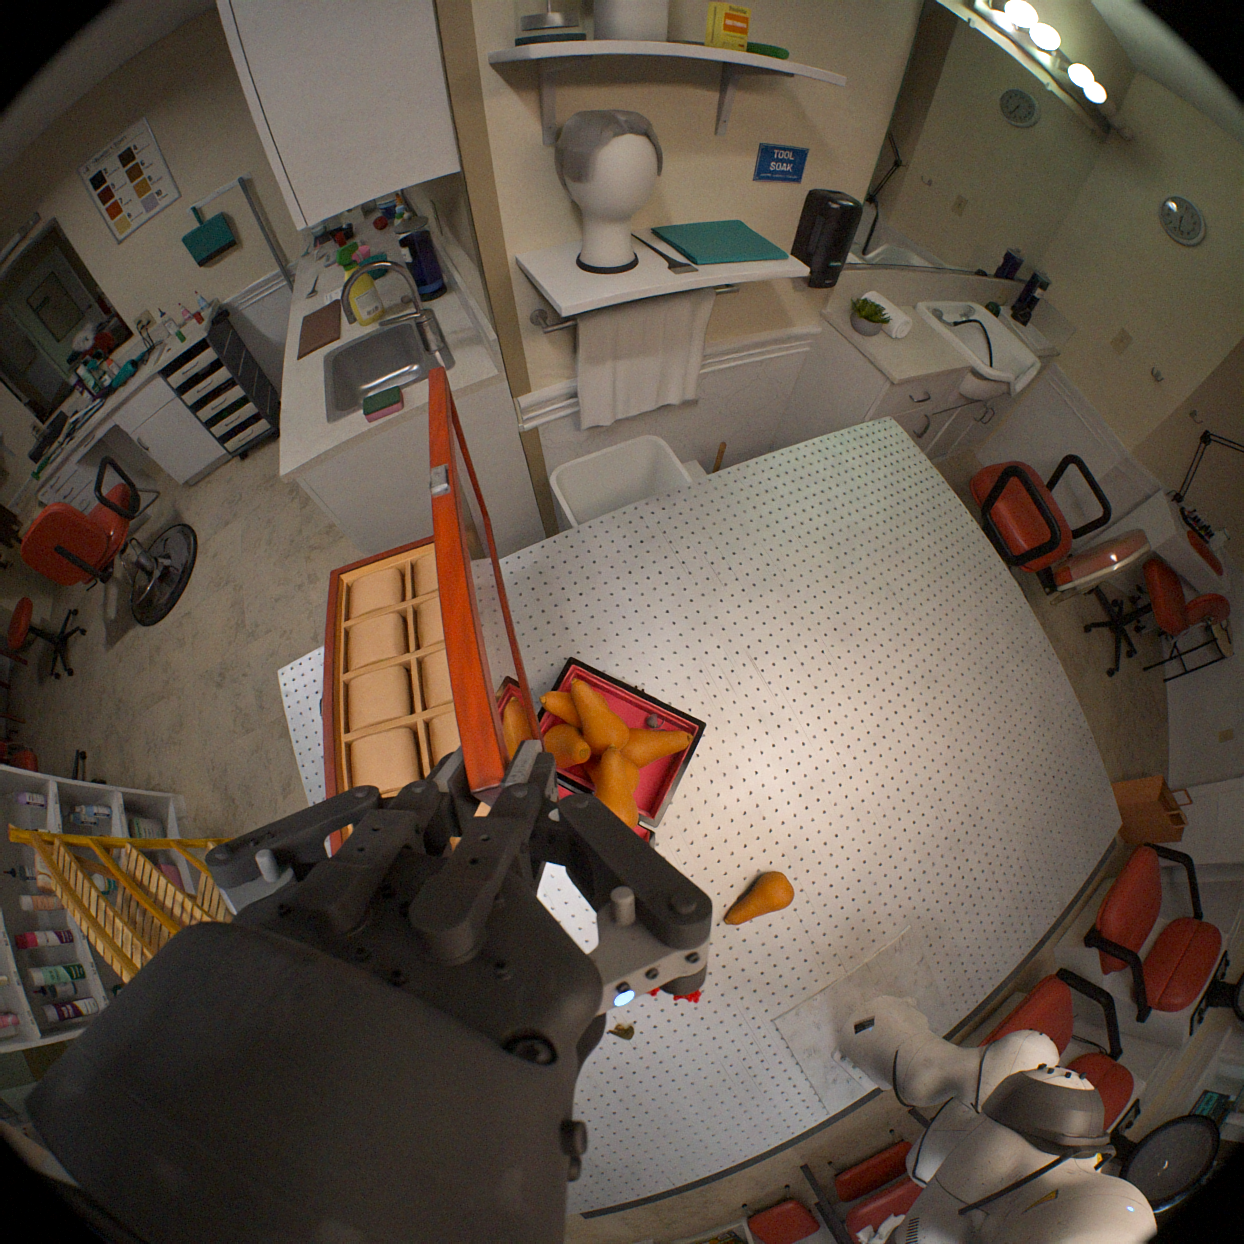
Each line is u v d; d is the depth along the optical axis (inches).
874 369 43.96
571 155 17.16
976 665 31.33
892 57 13.93
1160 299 25.85
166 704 59.85
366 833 3.65
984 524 54.43
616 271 25.73
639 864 3.67
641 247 27.71
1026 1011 31.67
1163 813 40.48
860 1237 16.72
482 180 20.57
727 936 24.79
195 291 48.05
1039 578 54.15
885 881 25.74
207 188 34.40
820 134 22.80
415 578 17.55
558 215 25.59
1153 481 46.09
